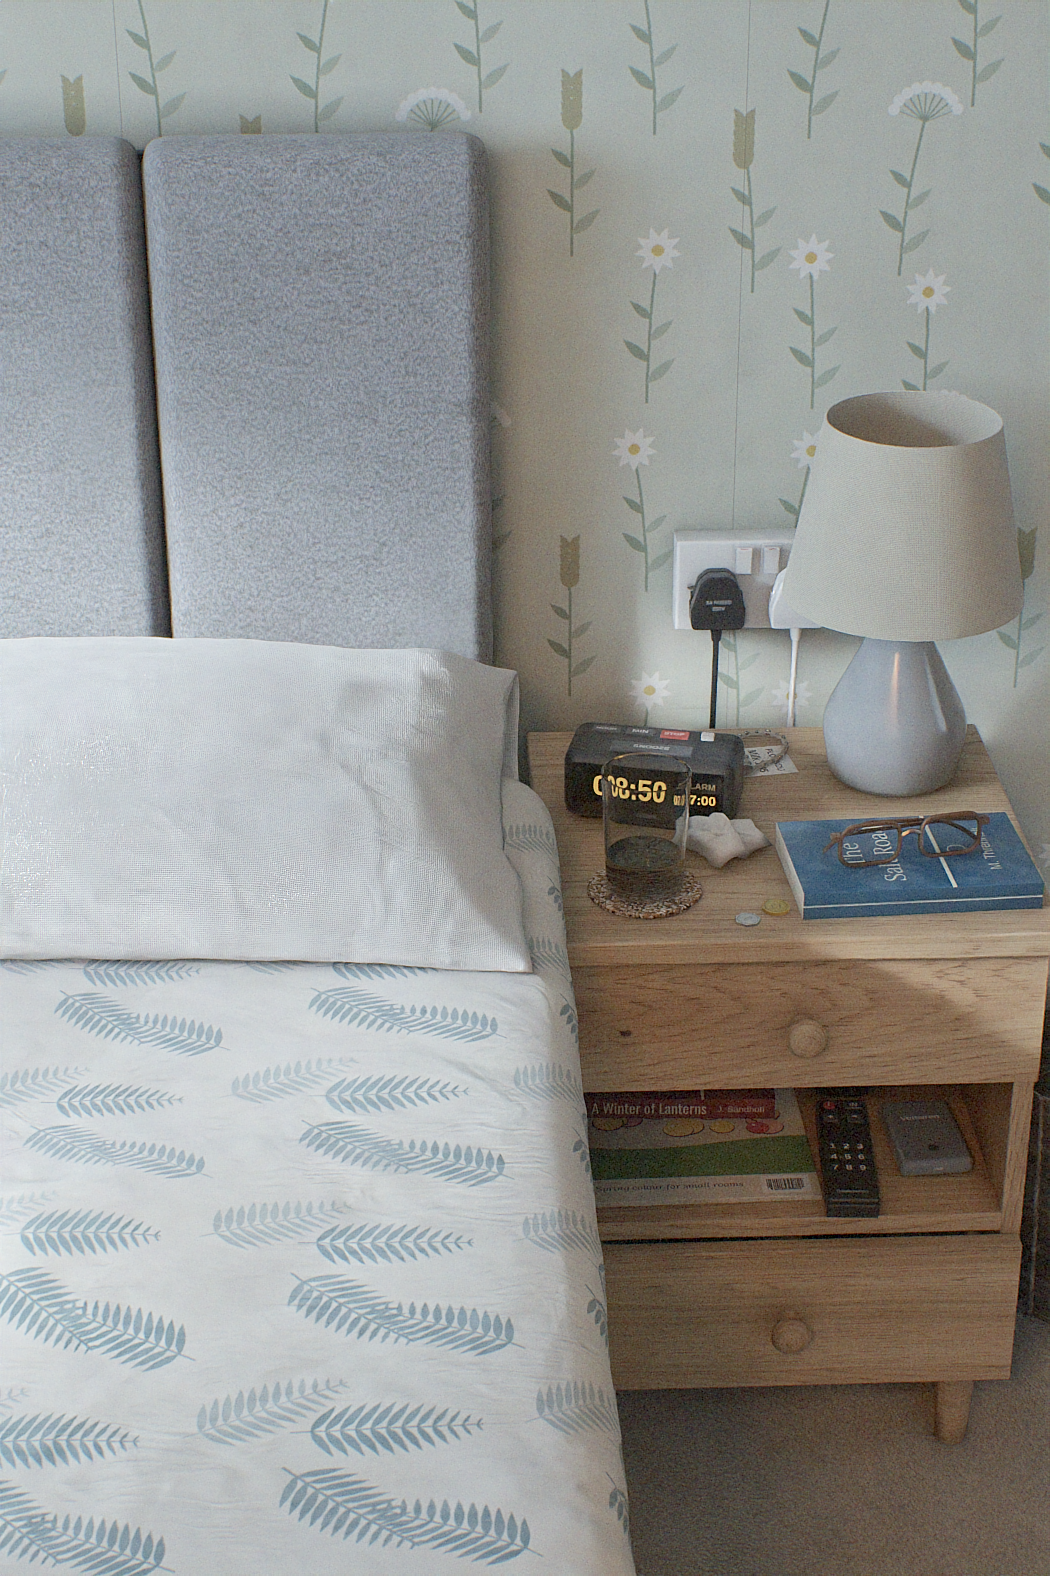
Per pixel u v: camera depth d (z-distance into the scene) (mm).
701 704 2598
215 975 1995
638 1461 2494
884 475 2284
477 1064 1878
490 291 2412
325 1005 1956
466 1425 1542
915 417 2418
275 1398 1568
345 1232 1705
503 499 2499
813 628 2568
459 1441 1532
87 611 2439
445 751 2174
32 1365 1592
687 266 2409
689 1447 2511
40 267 2300
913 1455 2500
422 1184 1750
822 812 2414
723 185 2379
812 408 2472
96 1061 1892
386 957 1978
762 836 2339
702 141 2361
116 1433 1542
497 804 2200
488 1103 1837
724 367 2452
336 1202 1734
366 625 2456
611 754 2371
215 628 2452
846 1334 2407
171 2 2292
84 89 2321
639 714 2600
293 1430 1544
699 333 2437
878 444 2280
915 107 2355
